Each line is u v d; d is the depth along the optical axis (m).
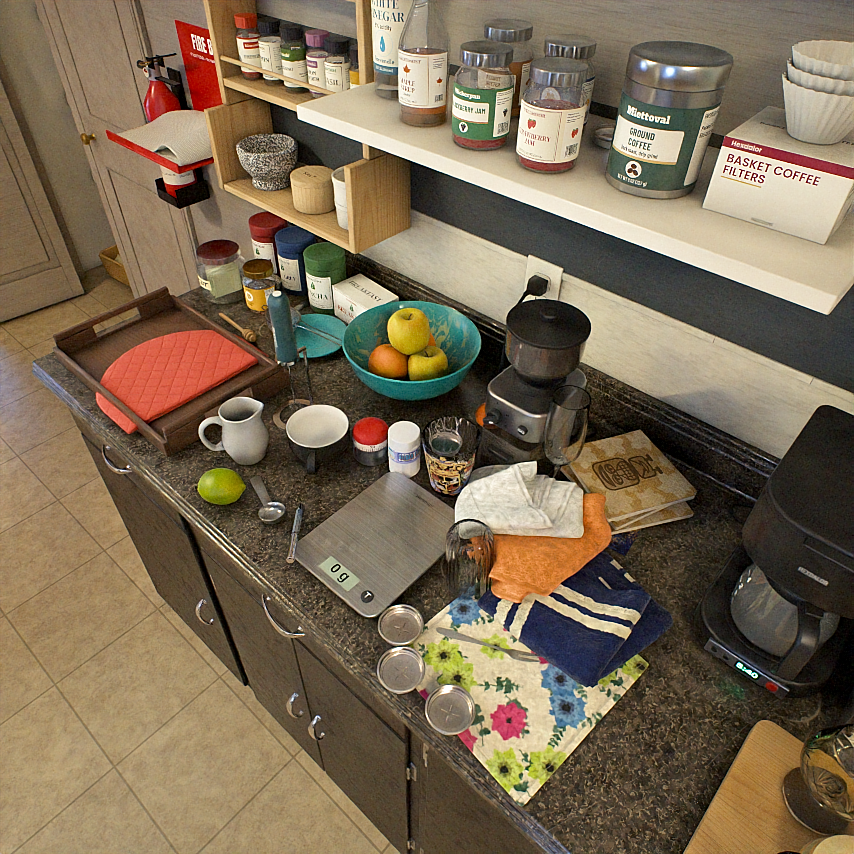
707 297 0.936
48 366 1.252
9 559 2.013
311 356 1.260
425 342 1.148
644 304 1.011
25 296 2.919
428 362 1.140
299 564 0.934
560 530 0.896
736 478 1.035
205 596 1.373
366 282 1.362
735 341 0.941
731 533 0.988
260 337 1.334
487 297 1.232
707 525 0.999
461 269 1.240
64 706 1.688
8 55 2.619
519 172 0.756
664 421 1.078
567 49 0.763
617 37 0.839
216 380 1.201
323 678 1.058
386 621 0.868
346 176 1.098
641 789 0.726
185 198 1.668
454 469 0.967
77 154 2.985
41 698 1.702
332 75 1.103
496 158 0.786
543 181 0.739
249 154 1.287
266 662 1.296
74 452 2.350
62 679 1.740
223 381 1.210
